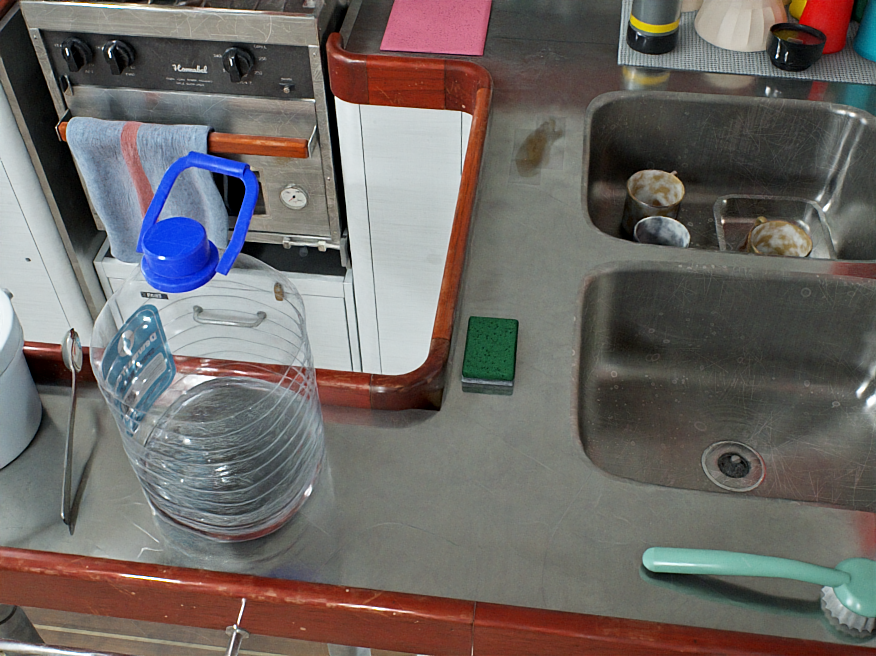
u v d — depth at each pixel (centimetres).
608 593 94.1
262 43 160.3
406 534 98.8
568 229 130.4
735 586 94.4
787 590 94.1
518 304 120.9
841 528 98.7
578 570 95.8
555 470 103.9
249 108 170.1
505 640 89.9
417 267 184.6
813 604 93.0
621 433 129.5
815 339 130.4
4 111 170.0
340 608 89.7
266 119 171.3
